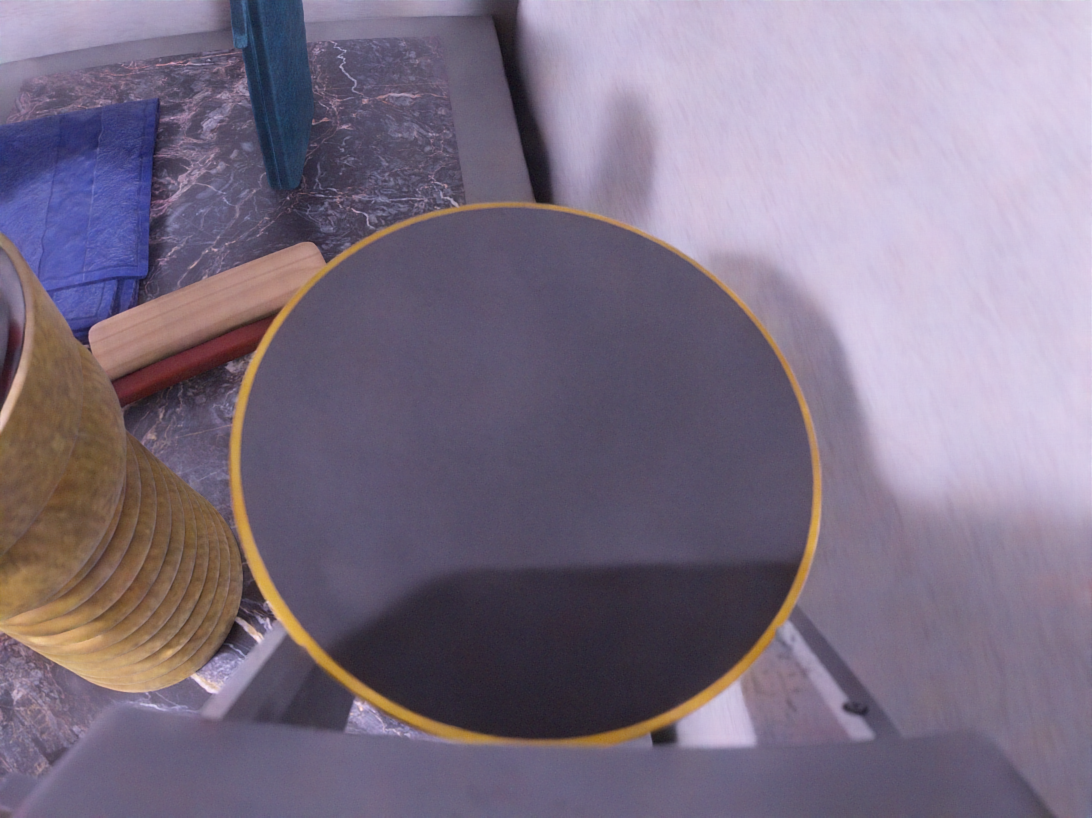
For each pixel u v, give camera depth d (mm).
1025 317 132
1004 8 121
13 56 488
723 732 300
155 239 422
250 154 462
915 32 149
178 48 508
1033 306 129
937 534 164
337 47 522
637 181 345
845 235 190
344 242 438
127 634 249
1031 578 134
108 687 296
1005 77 125
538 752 64
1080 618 121
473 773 61
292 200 448
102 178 421
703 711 321
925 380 165
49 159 424
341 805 56
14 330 152
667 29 287
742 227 248
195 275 413
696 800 58
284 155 416
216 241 426
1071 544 123
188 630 287
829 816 55
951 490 159
